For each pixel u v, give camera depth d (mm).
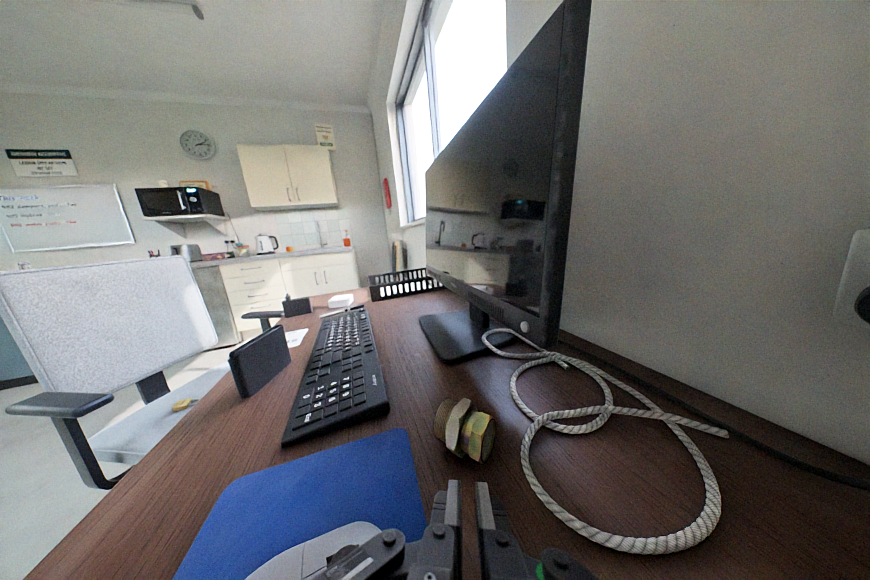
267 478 230
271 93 2373
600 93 353
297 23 1652
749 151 231
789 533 160
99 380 703
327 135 2570
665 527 169
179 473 248
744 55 226
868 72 175
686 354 302
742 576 143
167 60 1855
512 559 75
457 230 458
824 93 191
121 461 608
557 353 378
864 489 168
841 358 202
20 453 1205
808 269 210
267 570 141
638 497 188
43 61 1756
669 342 318
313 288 2437
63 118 2073
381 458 239
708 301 275
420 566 67
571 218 433
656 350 334
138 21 1531
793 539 157
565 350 409
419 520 184
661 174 299
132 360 776
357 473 226
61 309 656
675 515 175
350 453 248
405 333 545
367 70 2181
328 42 1834
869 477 187
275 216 2696
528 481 208
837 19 182
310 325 661
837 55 184
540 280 238
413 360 425
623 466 212
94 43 1653
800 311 217
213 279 2121
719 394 278
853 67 179
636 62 306
